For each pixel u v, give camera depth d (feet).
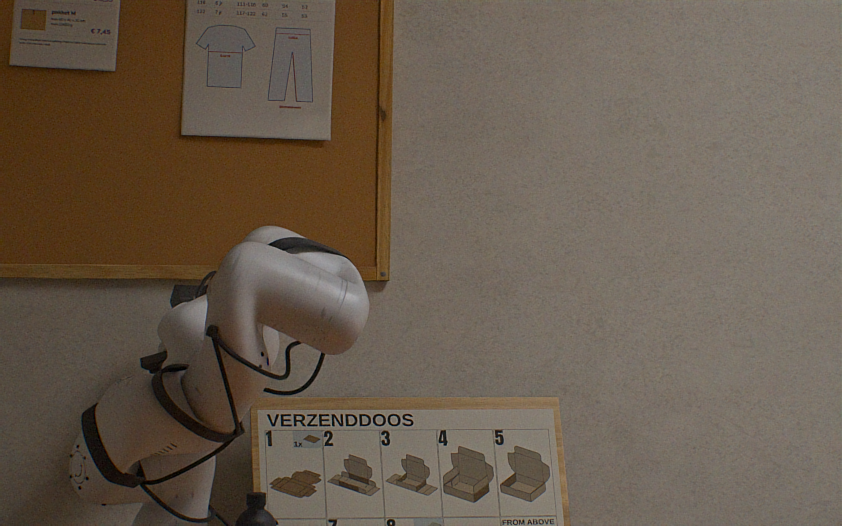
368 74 9.888
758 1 10.222
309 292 7.699
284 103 9.827
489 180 10.037
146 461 8.092
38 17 9.624
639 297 10.181
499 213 10.051
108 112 9.696
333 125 9.871
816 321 10.336
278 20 9.805
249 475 9.905
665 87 10.161
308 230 9.872
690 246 10.213
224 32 9.766
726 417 10.279
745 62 10.223
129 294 9.779
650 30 10.138
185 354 8.772
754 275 10.273
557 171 10.090
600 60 10.103
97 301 9.755
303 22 9.824
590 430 10.168
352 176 9.896
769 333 10.298
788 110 10.269
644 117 10.150
